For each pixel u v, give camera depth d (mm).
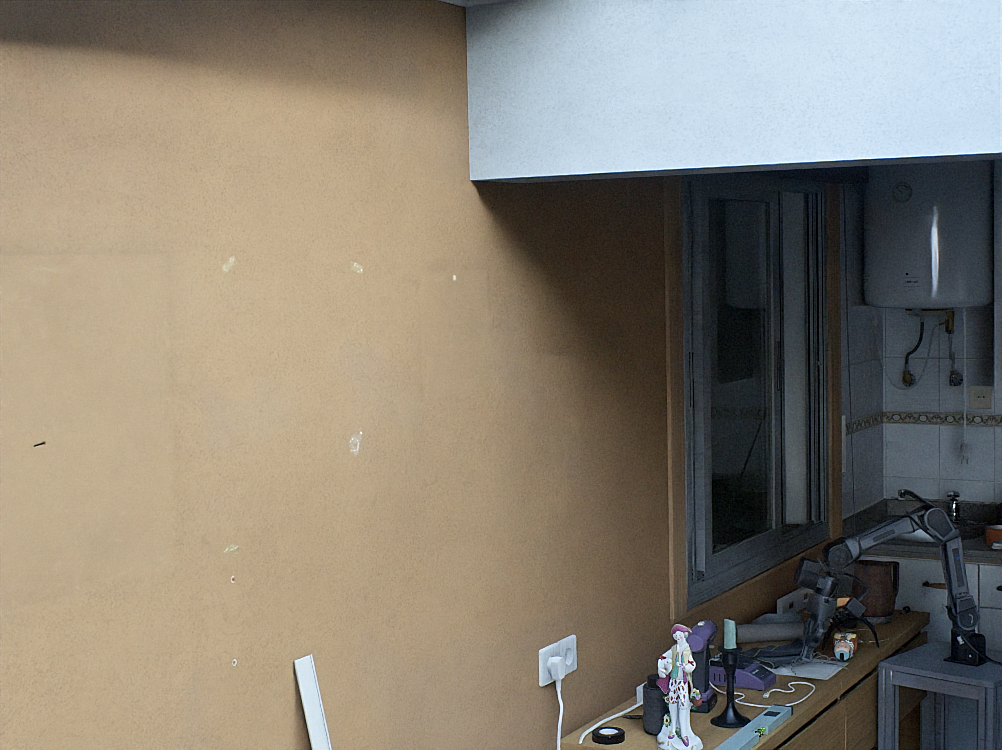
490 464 3305
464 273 3201
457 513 3193
